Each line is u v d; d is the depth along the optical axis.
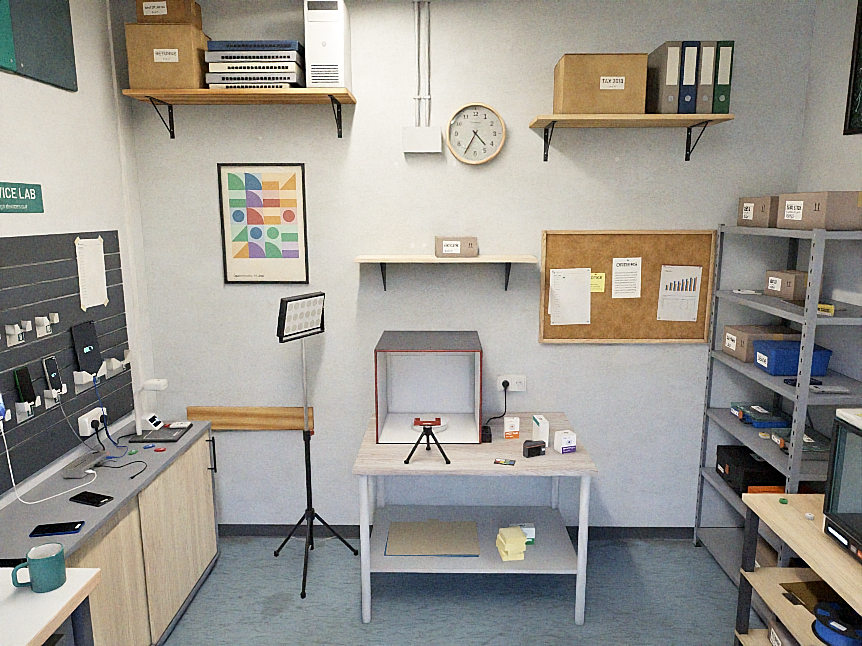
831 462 2.075
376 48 3.088
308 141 3.173
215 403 3.434
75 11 2.678
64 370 2.570
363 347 3.363
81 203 2.724
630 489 3.484
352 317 3.334
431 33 3.071
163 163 3.205
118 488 2.388
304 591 3.017
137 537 2.465
